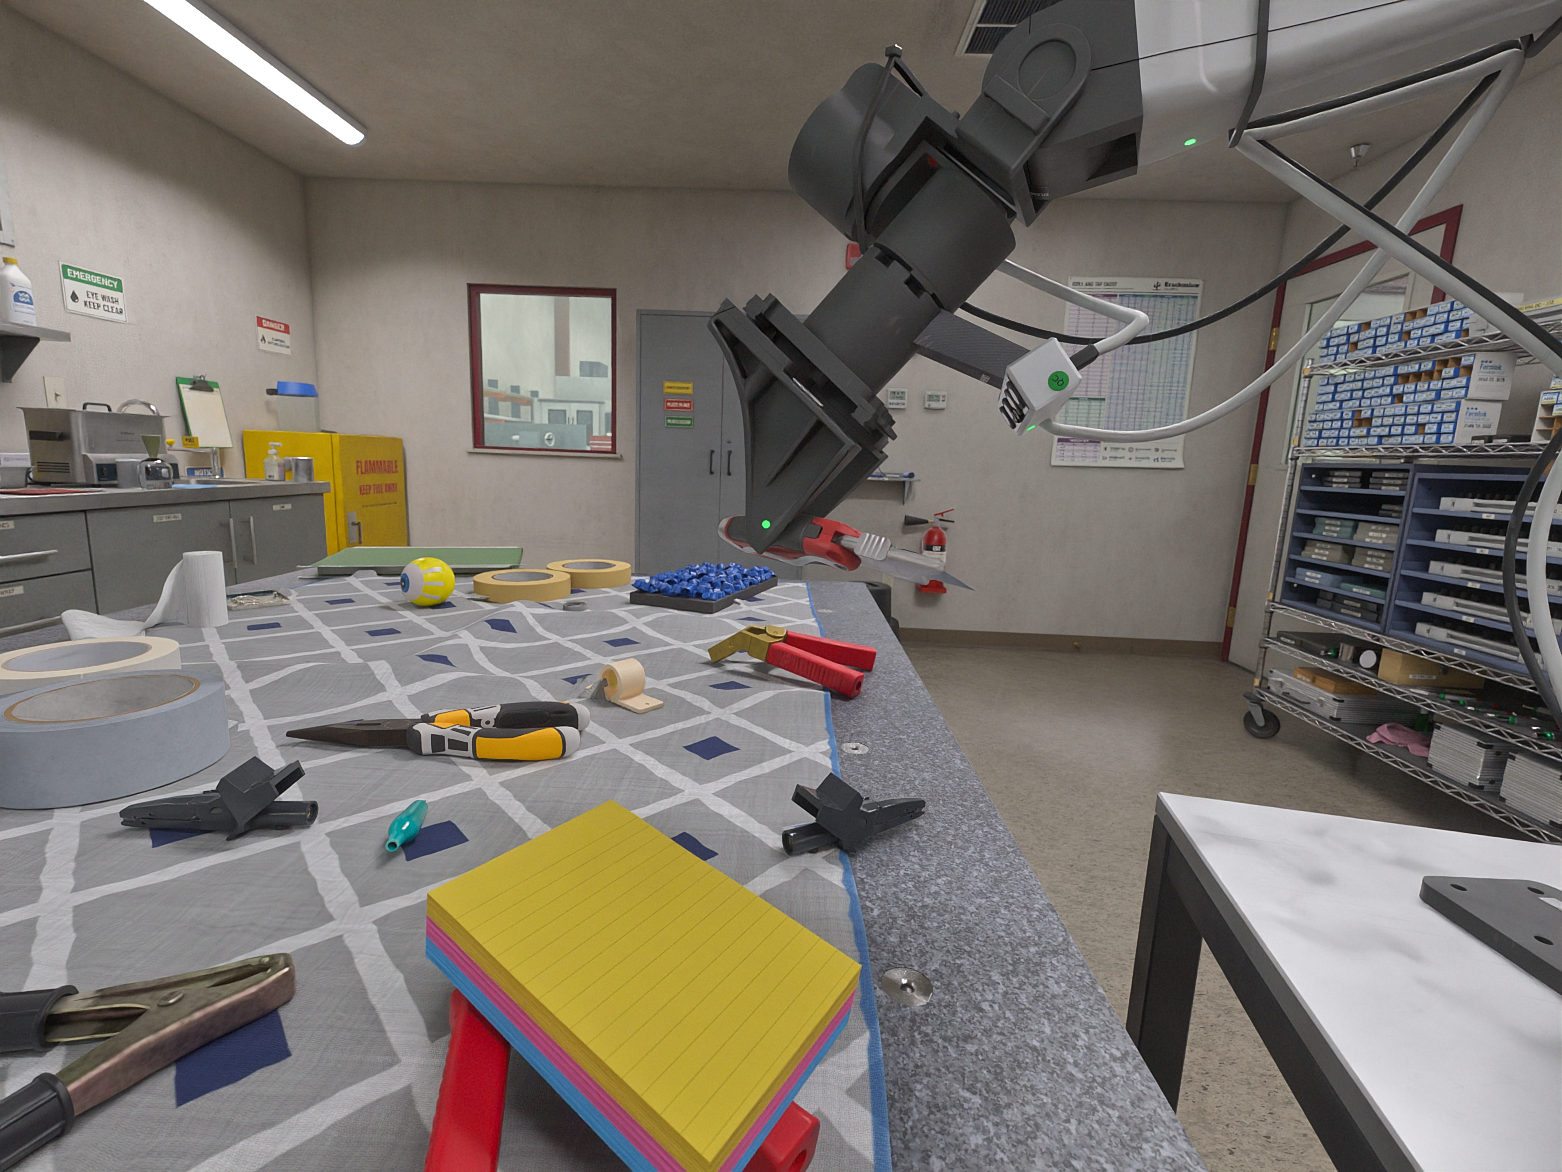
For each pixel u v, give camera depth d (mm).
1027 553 4074
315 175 3845
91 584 2062
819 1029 202
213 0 2347
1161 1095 233
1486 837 439
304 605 867
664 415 3567
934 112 337
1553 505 349
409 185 3860
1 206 2425
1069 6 301
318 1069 229
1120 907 1741
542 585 933
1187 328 361
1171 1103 485
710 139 3209
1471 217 2712
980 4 2195
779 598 1023
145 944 283
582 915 221
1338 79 289
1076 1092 233
